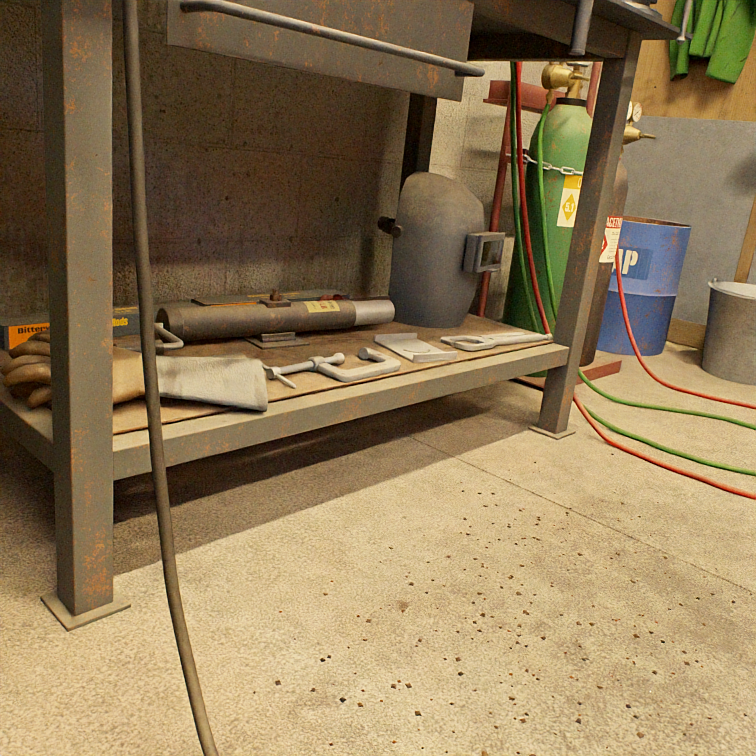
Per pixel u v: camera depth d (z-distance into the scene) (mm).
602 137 1473
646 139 2708
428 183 1545
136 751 704
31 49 1260
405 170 1847
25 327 1162
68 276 754
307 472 1339
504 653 904
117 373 956
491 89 1990
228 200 1628
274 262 1769
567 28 1260
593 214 1510
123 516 1121
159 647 849
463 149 2154
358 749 736
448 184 1551
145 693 778
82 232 752
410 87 1028
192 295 1631
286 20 790
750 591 1107
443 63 981
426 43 1026
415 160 1820
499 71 2172
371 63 965
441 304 1582
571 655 914
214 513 1160
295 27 801
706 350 2362
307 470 1347
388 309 1493
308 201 1792
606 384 2107
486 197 2298
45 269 1385
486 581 1055
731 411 1982
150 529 1094
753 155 2464
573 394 1657
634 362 2392
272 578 1006
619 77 1432
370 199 1940
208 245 1624
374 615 950
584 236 1531
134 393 953
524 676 867
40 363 915
